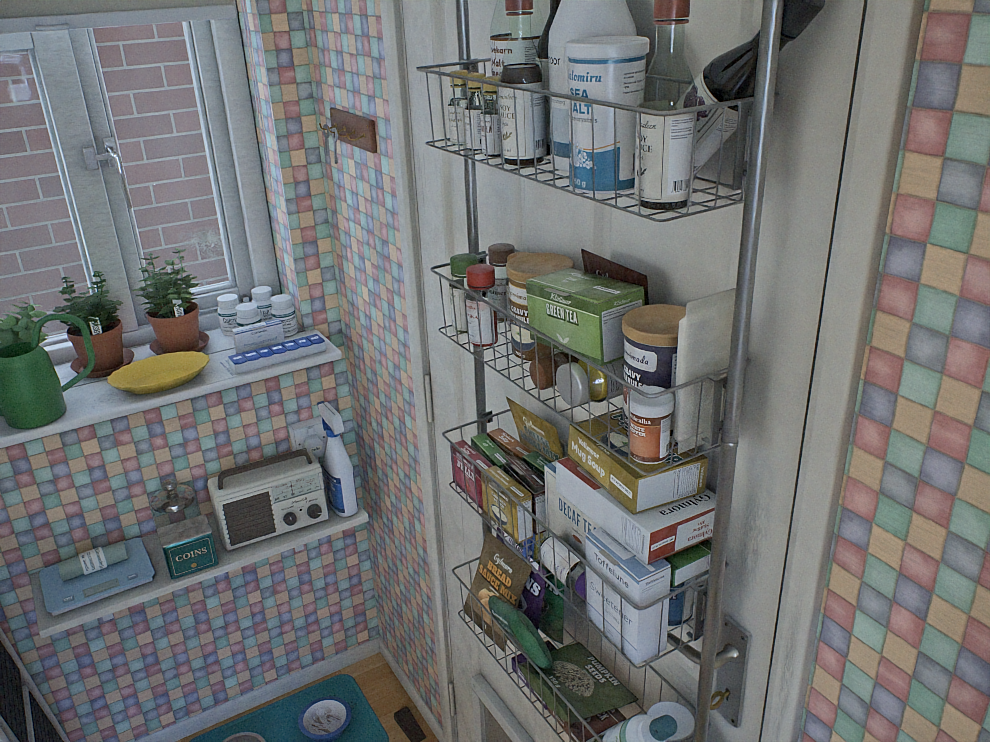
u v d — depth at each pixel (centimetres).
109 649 199.3
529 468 118.0
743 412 89.2
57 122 167.4
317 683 232.5
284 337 191.9
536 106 88.3
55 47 162.7
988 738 73.1
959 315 65.6
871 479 76.9
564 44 82.7
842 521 81.1
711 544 89.1
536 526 115.8
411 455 180.6
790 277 79.2
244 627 216.6
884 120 65.3
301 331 195.0
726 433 82.2
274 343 185.1
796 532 84.8
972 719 74.0
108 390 171.1
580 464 100.8
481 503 121.6
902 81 63.7
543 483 114.2
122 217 182.6
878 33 63.9
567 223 108.5
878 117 65.6
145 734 213.0
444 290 145.5
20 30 152.5
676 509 93.3
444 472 166.9
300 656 229.4
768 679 97.1
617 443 97.3
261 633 220.0
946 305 66.3
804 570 85.1
